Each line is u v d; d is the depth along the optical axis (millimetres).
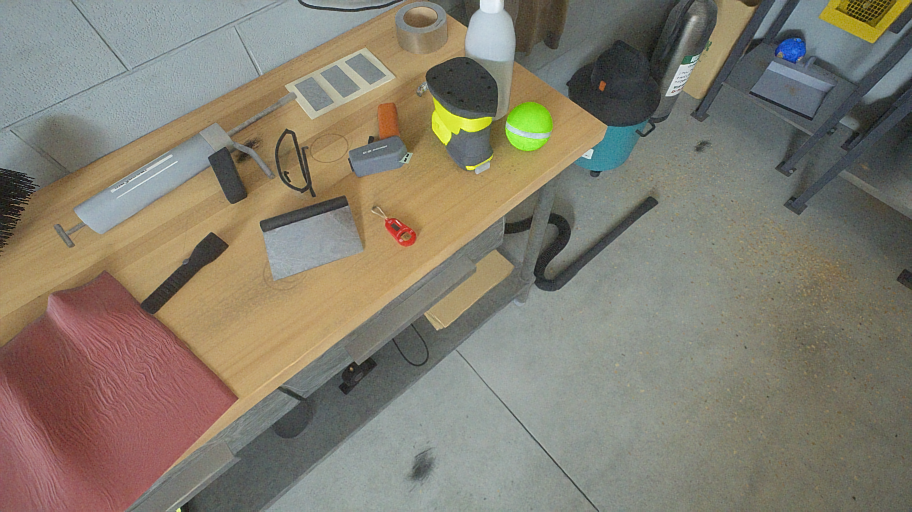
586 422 1433
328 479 1370
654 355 1534
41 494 558
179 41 796
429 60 949
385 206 767
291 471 1184
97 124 798
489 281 1419
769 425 1417
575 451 1393
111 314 665
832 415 1427
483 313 1389
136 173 742
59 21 670
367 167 778
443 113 722
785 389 1470
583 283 1672
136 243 741
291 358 640
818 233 1755
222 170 773
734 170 1916
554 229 1791
